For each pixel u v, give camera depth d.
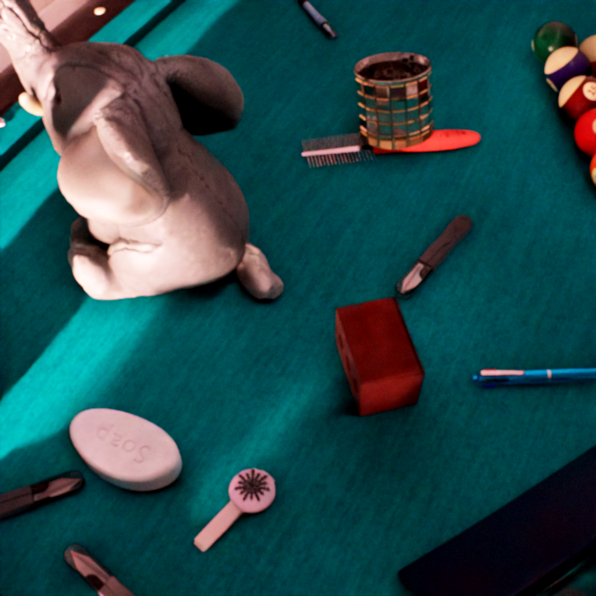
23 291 0.689
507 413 0.596
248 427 0.597
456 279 0.682
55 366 0.637
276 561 0.530
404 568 0.514
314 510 0.553
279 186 0.761
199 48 0.917
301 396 0.613
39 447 0.590
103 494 0.564
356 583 0.518
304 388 0.618
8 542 0.540
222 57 0.903
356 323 0.593
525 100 0.839
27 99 0.568
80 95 0.542
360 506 0.554
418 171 0.769
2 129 0.774
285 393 0.615
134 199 0.570
